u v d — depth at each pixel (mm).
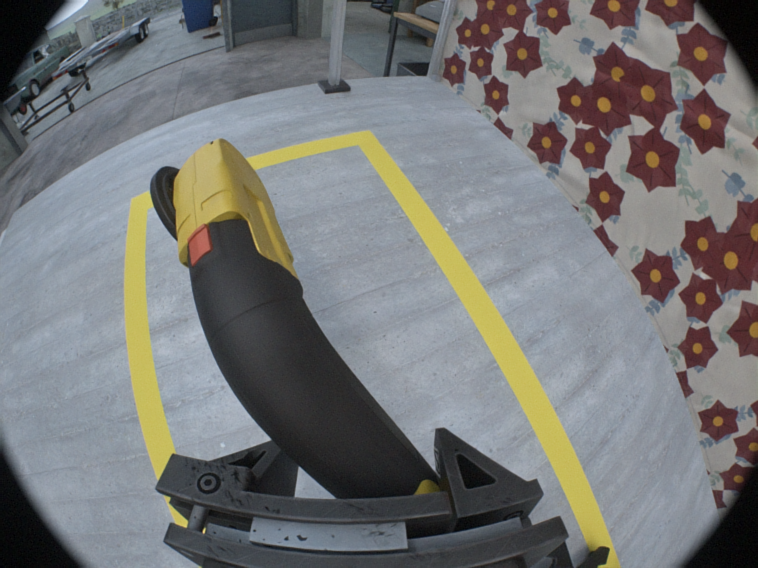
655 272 349
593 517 209
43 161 1513
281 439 85
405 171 448
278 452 95
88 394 208
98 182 369
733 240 193
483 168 485
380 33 3527
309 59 2609
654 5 150
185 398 242
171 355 260
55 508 110
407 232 384
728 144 158
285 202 385
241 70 2388
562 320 348
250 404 84
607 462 249
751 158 131
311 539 51
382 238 374
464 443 105
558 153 466
